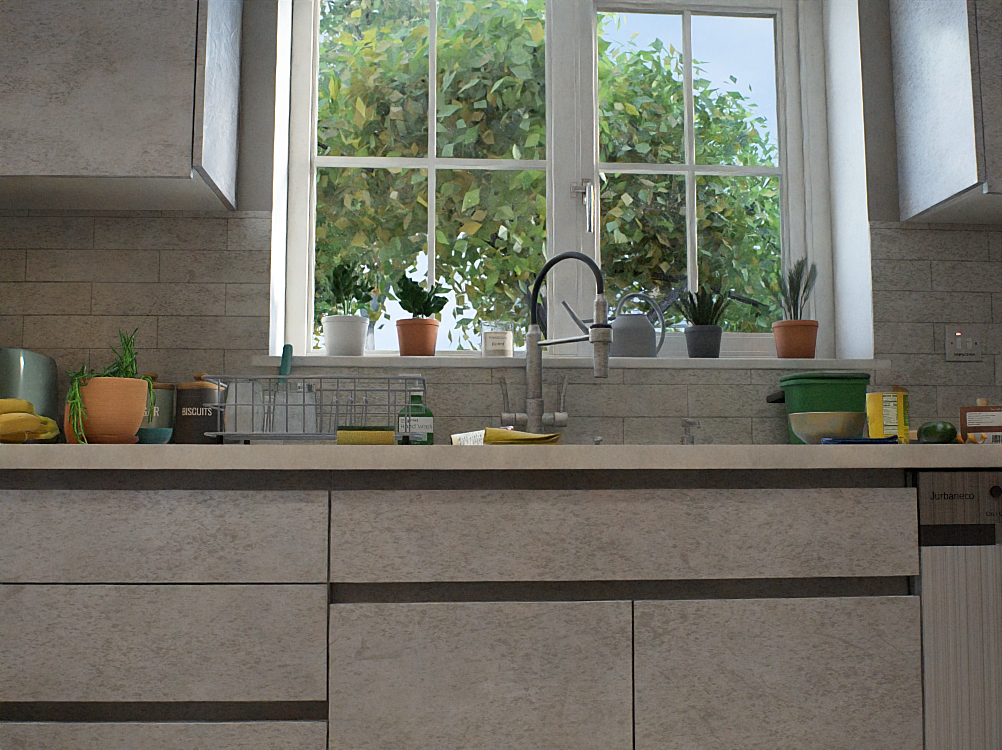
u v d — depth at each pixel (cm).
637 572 165.3
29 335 220.0
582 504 165.7
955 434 178.8
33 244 221.8
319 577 161.8
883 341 233.0
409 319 231.9
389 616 162.0
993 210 224.4
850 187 246.1
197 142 191.9
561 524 165.2
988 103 203.6
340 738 159.8
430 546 163.5
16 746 156.3
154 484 165.9
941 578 168.6
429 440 215.6
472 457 163.2
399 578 162.7
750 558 166.8
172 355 221.7
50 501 160.0
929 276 235.1
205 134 193.9
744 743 164.0
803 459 166.8
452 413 224.8
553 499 165.5
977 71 204.0
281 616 160.9
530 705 162.3
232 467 160.5
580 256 210.7
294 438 189.8
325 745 159.6
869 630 167.1
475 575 163.5
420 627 162.2
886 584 172.7
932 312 234.4
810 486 173.3
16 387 187.7
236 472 167.0
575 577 164.6
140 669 158.7
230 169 218.1
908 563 168.5
